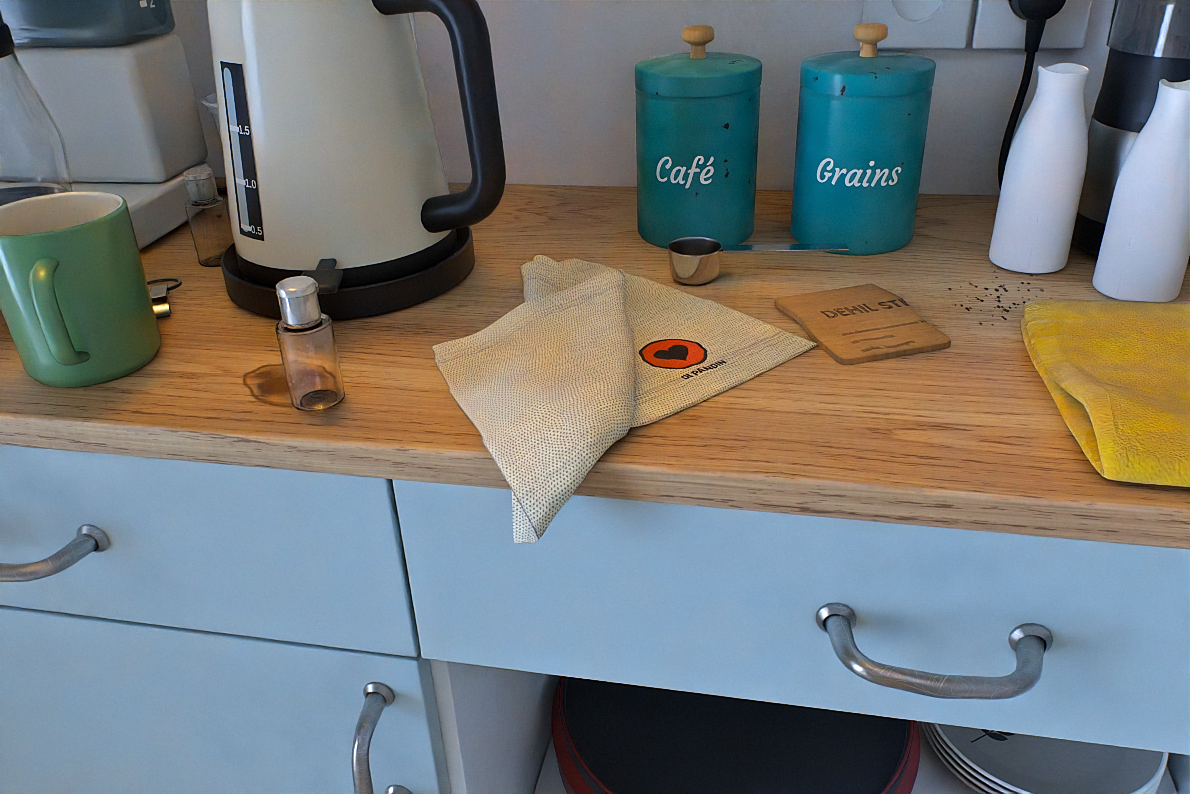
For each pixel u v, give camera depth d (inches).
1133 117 24.67
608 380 20.21
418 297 25.79
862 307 24.02
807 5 30.70
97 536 23.18
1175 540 17.09
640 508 19.66
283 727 25.56
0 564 22.32
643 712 33.69
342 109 23.55
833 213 27.47
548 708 36.04
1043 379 20.80
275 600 23.22
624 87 33.12
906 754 31.44
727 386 21.21
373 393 21.70
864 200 27.01
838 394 20.84
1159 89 22.68
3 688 27.30
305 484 21.20
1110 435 17.62
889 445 18.99
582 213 32.18
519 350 22.38
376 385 22.03
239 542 22.50
